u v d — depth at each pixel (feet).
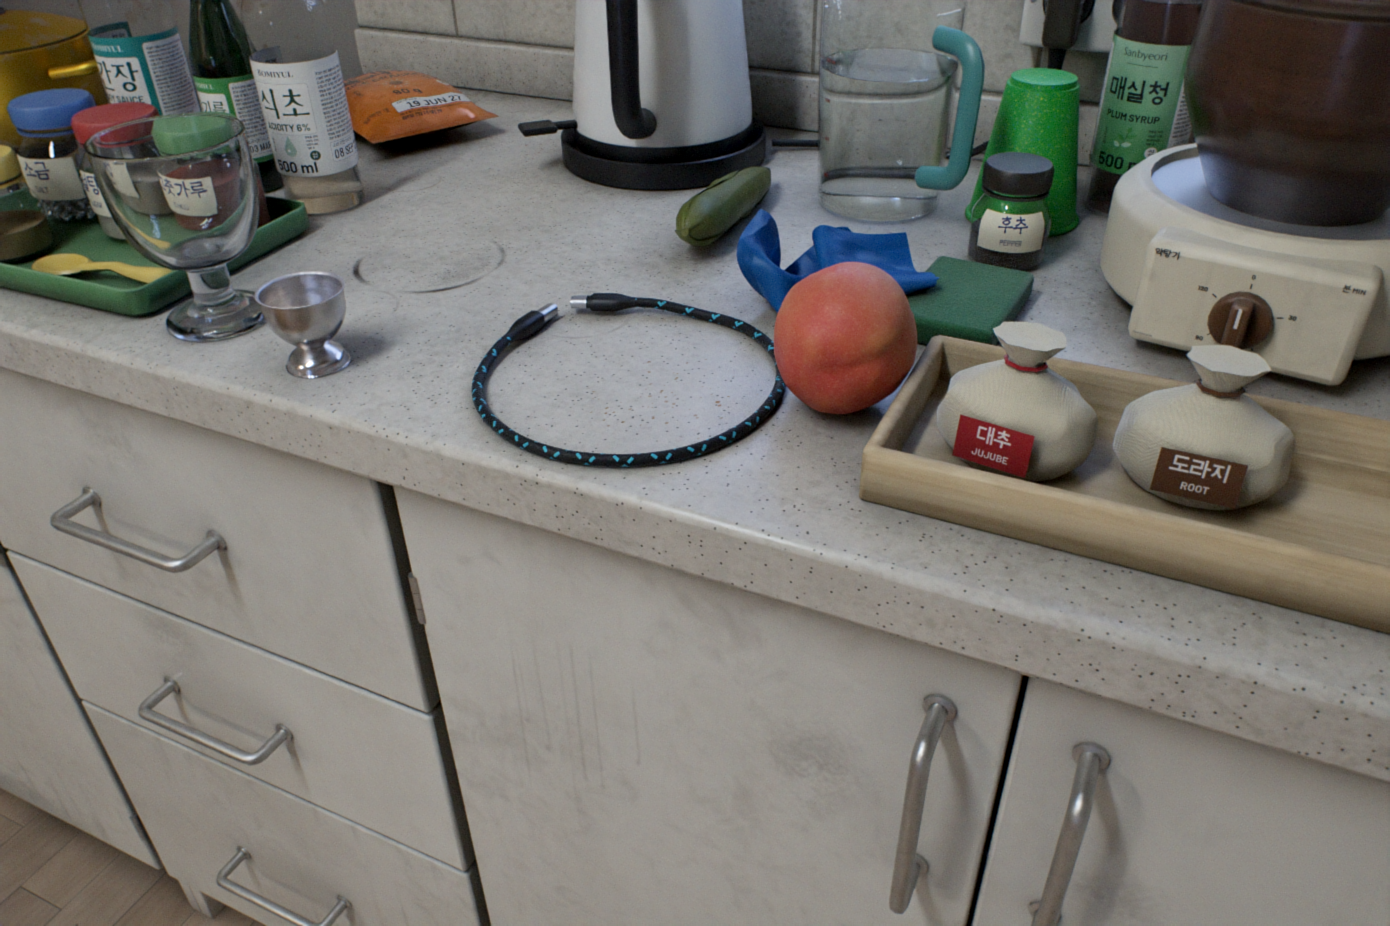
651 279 2.381
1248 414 1.551
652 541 1.720
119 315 2.273
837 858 2.062
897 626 1.585
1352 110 1.765
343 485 2.123
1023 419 1.611
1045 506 1.536
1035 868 1.831
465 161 3.073
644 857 2.371
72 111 2.561
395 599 2.259
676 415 1.900
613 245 2.545
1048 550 1.570
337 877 3.198
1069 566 1.539
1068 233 2.561
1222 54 1.884
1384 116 1.760
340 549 2.250
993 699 1.667
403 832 2.838
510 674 2.219
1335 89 1.760
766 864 2.178
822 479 1.729
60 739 3.618
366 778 2.765
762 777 2.030
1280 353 1.903
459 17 3.612
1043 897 1.684
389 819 2.833
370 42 3.784
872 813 1.944
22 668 3.422
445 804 2.650
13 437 2.622
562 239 2.580
